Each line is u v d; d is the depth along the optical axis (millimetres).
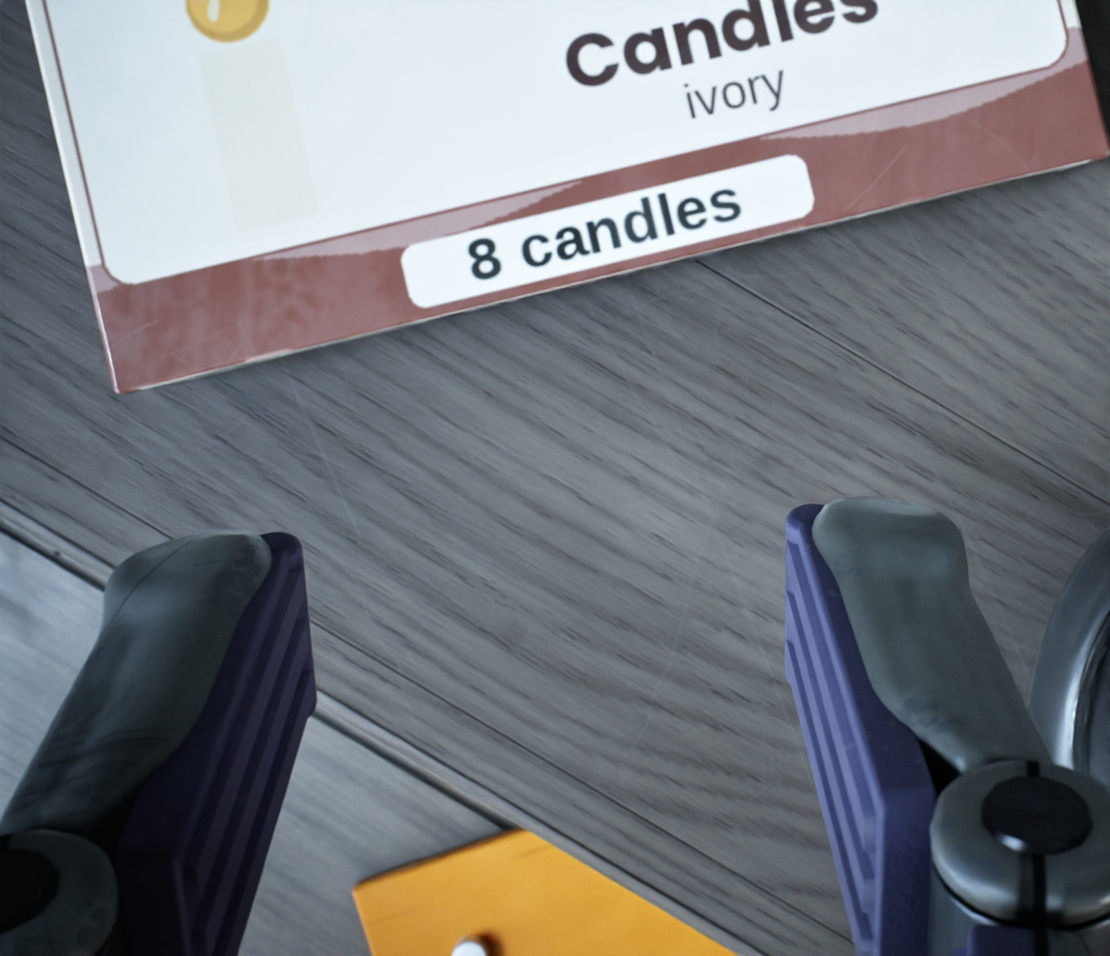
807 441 332
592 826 328
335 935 875
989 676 110
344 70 307
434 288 306
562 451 331
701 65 308
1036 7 310
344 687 329
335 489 330
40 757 102
